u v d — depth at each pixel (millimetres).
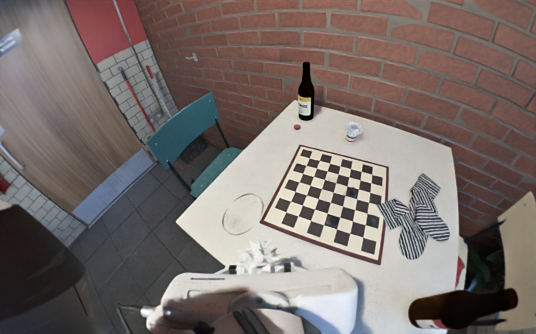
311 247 382
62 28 682
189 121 828
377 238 365
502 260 354
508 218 328
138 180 1616
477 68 337
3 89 489
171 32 1037
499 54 266
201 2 758
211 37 895
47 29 601
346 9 484
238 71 968
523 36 184
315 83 758
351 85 666
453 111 465
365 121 668
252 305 130
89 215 1259
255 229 429
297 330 82
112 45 1030
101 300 835
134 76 1284
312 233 400
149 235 1197
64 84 845
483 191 516
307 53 681
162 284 946
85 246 1127
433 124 542
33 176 793
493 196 489
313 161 552
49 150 873
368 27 485
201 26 874
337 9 501
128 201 1442
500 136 377
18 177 691
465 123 456
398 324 236
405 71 502
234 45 857
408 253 326
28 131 709
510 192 419
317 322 122
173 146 775
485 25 252
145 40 1230
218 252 396
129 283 940
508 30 210
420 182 443
